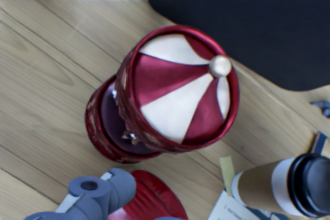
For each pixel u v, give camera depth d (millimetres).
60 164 349
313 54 358
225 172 411
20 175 335
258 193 358
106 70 378
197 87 234
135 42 393
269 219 424
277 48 370
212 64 218
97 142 349
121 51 386
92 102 342
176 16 385
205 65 227
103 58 378
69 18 371
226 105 272
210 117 257
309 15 313
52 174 345
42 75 354
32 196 336
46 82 354
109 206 142
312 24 321
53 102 354
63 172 349
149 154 344
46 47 359
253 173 373
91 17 379
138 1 401
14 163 334
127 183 150
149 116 249
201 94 237
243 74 440
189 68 235
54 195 343
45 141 347
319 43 340
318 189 313
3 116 336
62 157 350
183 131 253
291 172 317
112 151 338
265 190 347
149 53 253
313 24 321
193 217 391
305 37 340
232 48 400
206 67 226
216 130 269
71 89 362
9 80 342
